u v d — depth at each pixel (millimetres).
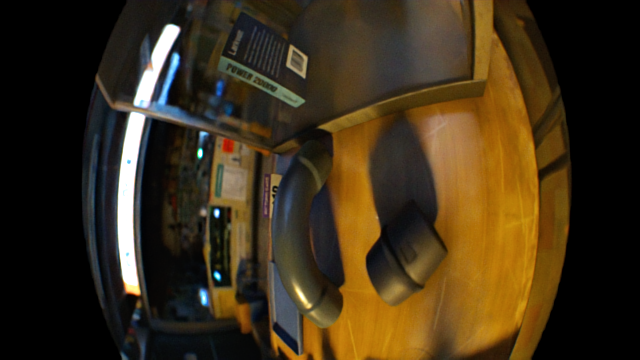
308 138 287
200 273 3147
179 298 1798
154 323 802
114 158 409
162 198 2978
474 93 106
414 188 165
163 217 2965
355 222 216
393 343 148
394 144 187
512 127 74
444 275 126
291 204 179
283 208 177
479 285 92
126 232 702
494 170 95
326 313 174
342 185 239
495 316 65
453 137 134
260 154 2751
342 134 249
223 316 1882
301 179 195
